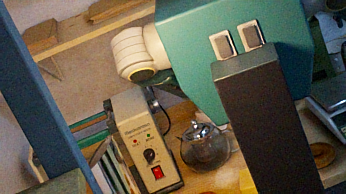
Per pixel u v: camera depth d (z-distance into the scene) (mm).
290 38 1357
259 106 1307
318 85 2050
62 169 677
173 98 2382
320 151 1864
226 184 1928
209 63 1381
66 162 675
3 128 2131
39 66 2273
